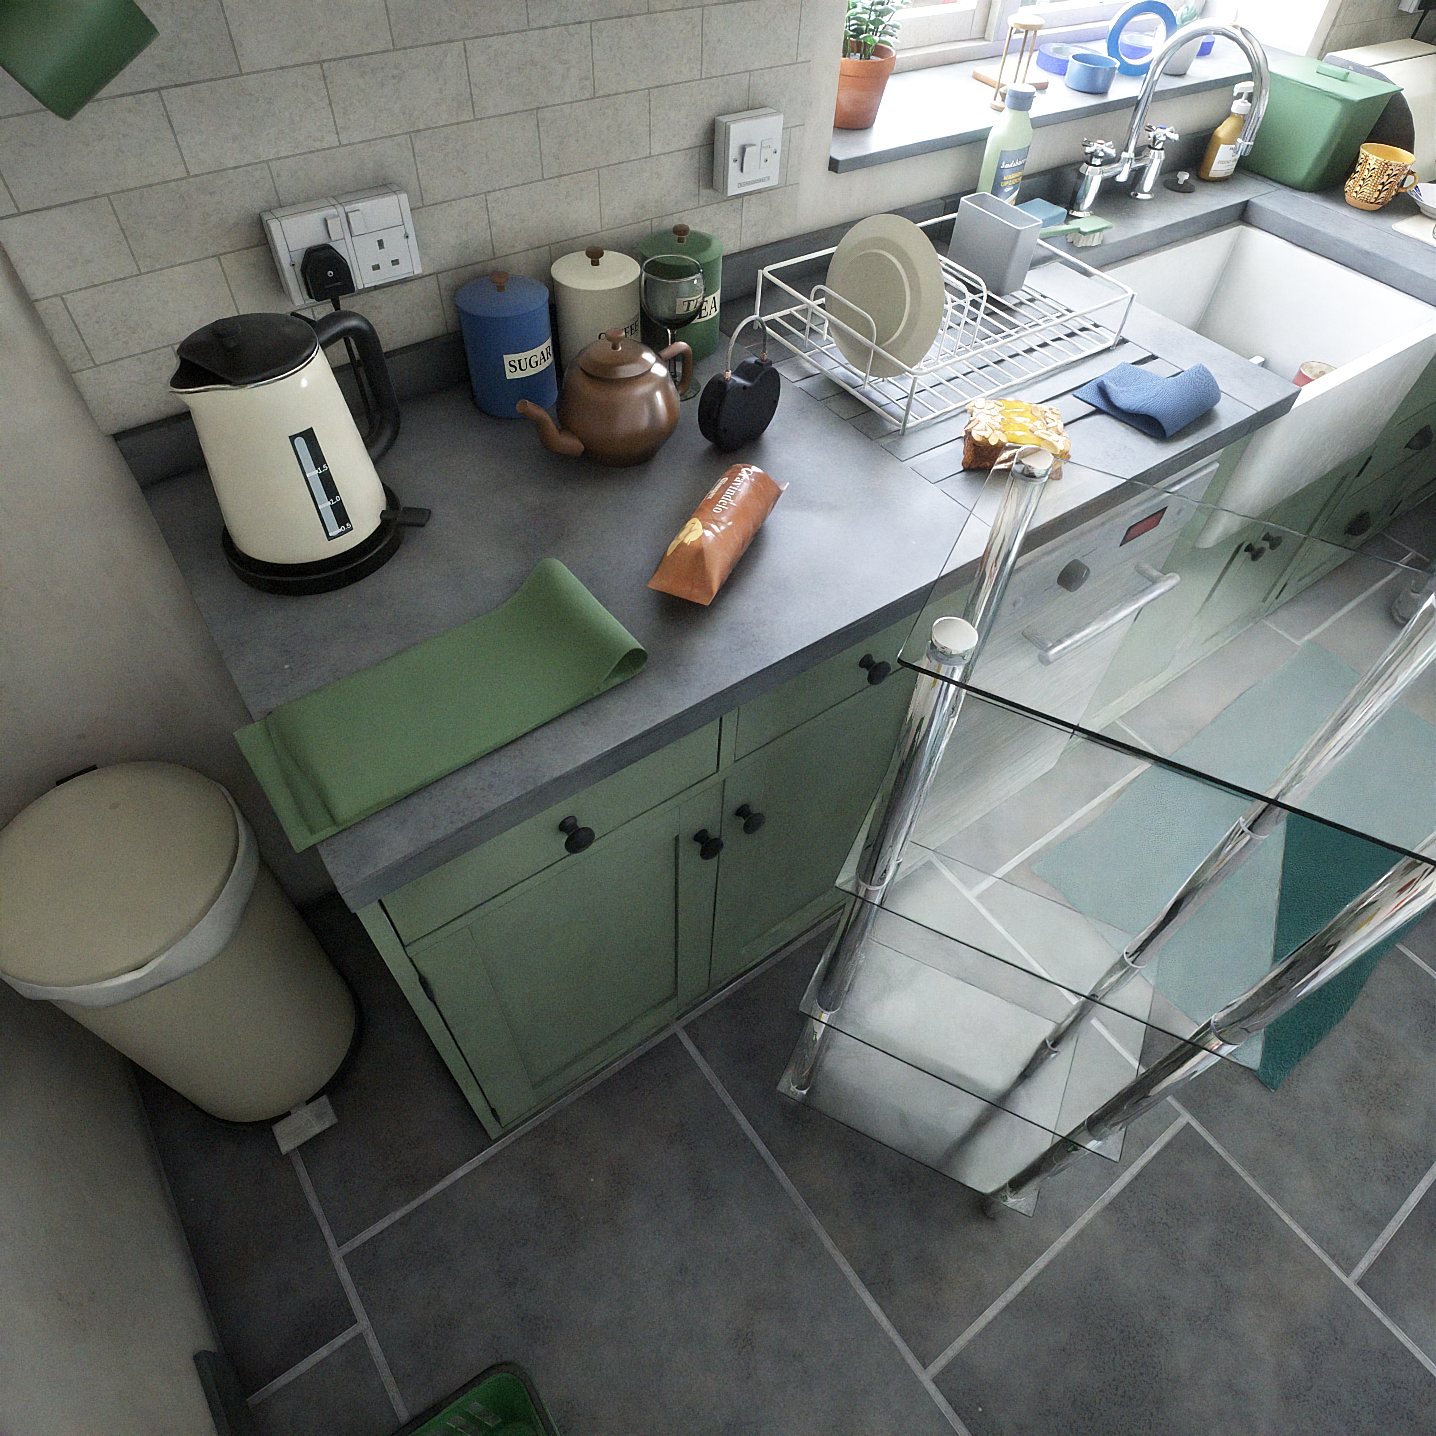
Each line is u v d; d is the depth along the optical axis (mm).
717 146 1138
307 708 784
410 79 894
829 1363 1243
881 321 1103
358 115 888
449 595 894
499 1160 1397
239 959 1113
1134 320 1328
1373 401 1487
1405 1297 1310
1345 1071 1531
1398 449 1894
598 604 847
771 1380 1228
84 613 1060
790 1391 1221
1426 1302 1306
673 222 1184
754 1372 1233
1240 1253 1346
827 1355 1249
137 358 912
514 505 989
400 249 967
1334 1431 1203
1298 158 1688
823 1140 1435
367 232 936
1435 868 552
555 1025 1200
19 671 1057
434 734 772
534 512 982
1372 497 2074
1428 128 1696
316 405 792
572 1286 1292
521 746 779
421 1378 1212
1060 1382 1236
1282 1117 1478
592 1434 1181
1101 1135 1006
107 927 970
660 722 802
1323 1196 1400
